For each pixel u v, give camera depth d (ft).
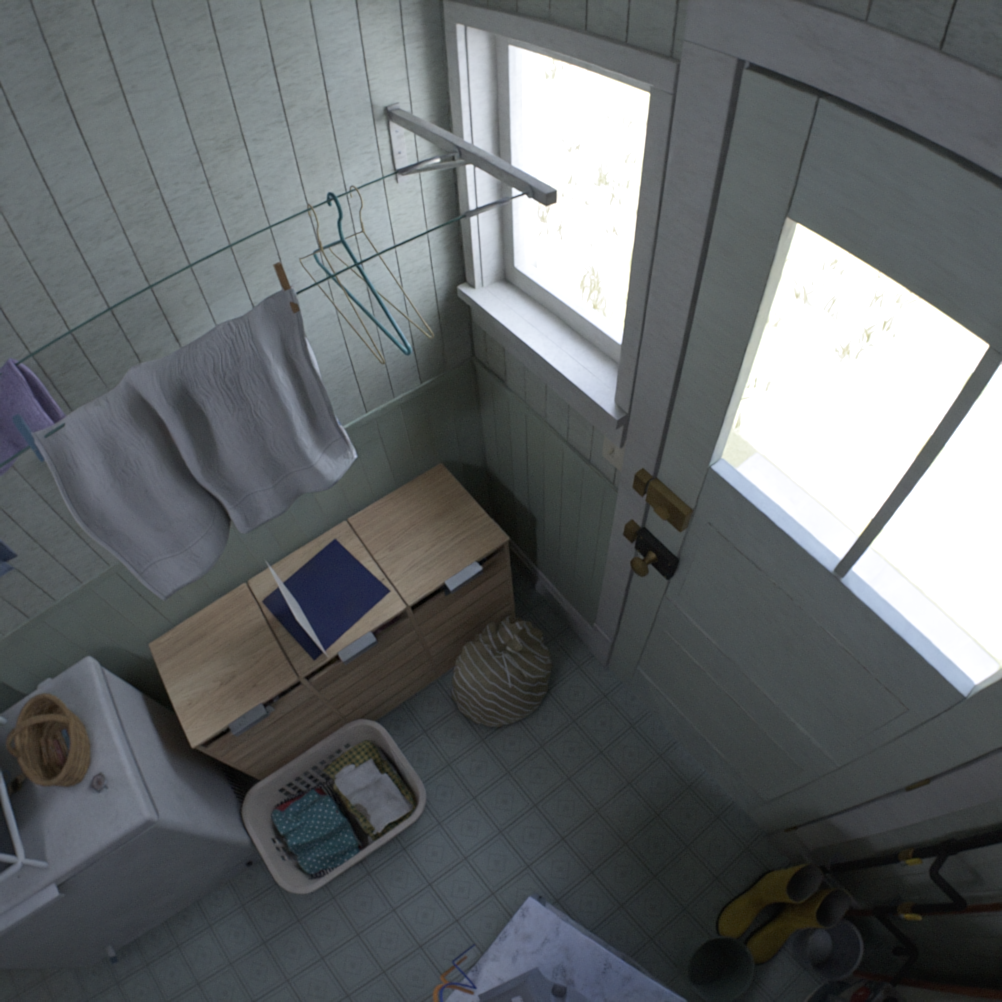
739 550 4.000
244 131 3.115
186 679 4.959
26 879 3.278
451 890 5.859
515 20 2.877
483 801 6.467
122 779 3.869
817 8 1.724
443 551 5.862
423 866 6.000
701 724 6.069
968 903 3.737
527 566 7.891
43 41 2.031
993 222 1.696
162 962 5.031
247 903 5.576
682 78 2.353
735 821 6.344
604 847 6.188
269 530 5.508
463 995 3.074
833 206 2.173
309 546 5.847
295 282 4.078
